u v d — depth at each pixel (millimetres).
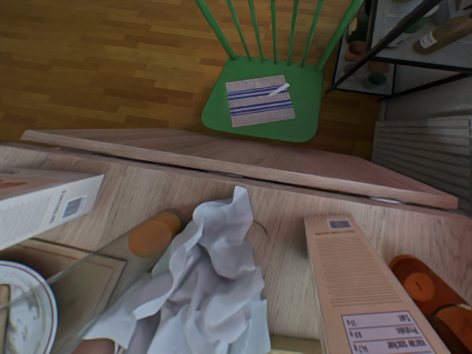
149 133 470
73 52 1132
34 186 200
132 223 241
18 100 1047
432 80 691
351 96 1051
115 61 1114
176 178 256
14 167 260
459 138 433
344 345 99
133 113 1025
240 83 600
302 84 599
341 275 145
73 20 1197
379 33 527
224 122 565
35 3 1235
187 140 446
